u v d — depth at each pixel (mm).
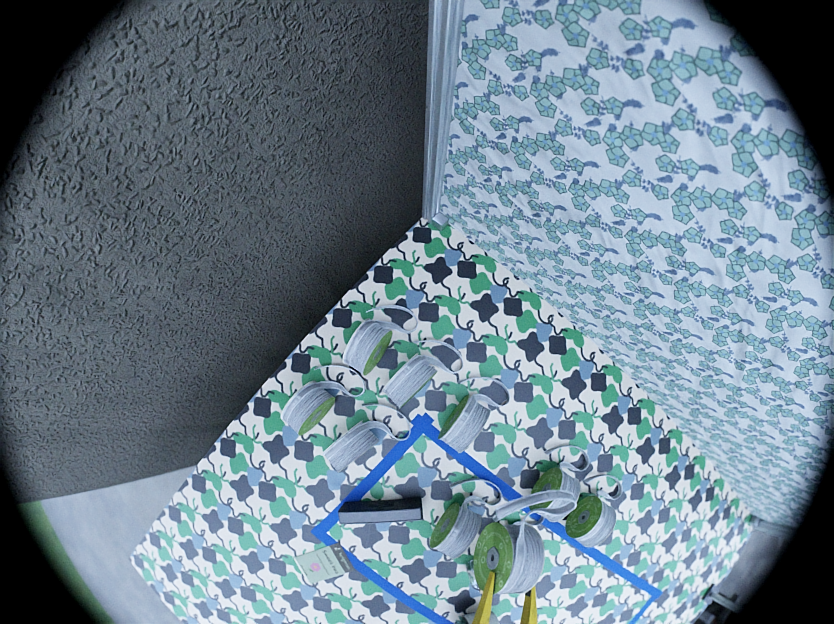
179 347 619
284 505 564
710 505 531
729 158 179
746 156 162
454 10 246
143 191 331
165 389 656
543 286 629
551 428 601
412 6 422
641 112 221
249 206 538
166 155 326
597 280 483
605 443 589
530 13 208
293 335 1105
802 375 221
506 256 645
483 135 412
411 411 613
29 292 234
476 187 529
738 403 370
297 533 550
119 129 240
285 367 635
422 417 610
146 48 193
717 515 521
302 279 896
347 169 697
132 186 310
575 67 232
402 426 606
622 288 447
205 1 200
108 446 548
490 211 559
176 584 495
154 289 462
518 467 583
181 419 801
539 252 549
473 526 481
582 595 500
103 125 217
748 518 503
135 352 500
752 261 224
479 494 572
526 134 357
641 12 138
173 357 619
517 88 304
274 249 695
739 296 267
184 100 289
